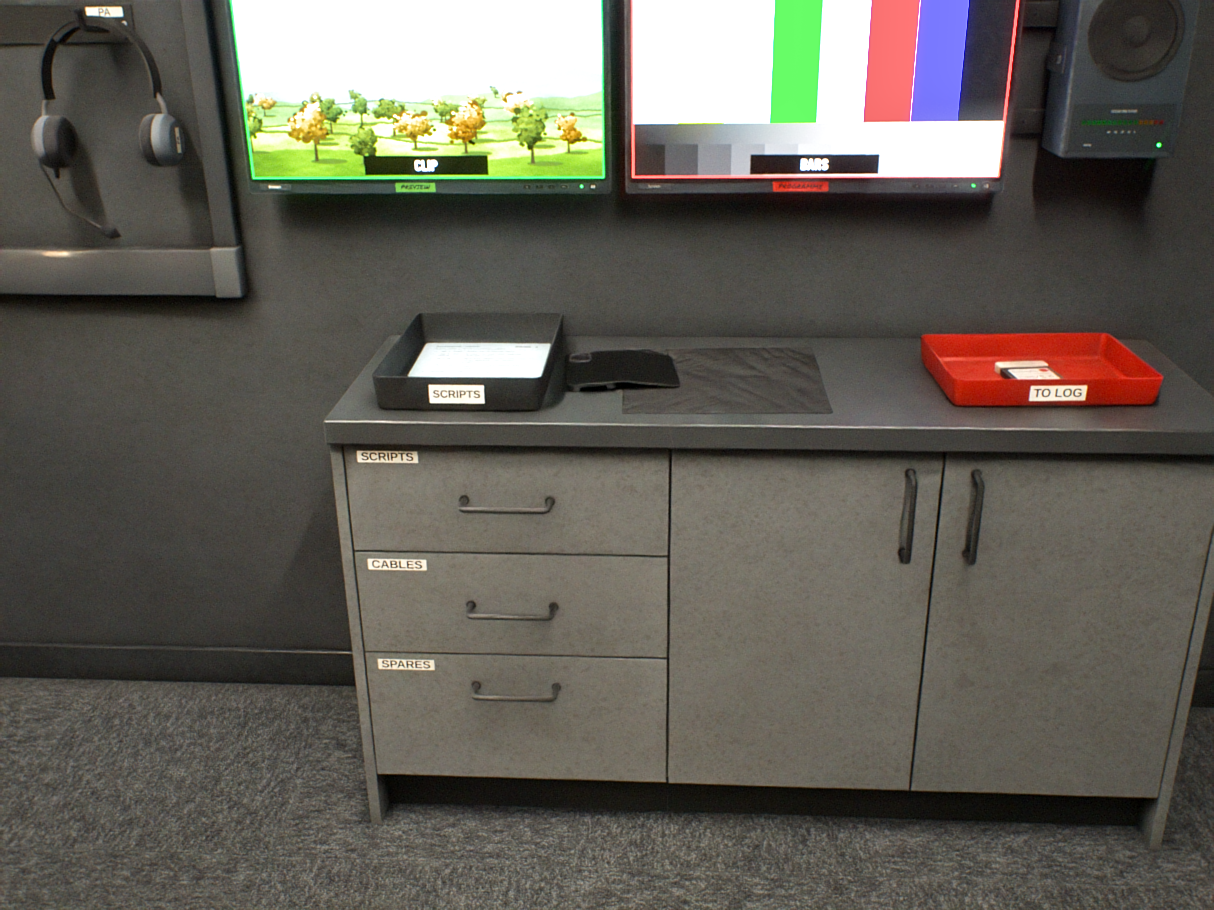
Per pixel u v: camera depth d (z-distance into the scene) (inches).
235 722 90.33
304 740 88.15
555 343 74.77
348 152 75.70
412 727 76.36
